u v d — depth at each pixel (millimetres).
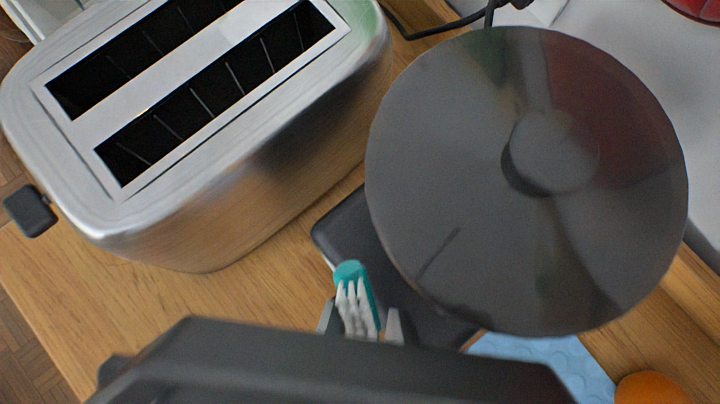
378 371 94
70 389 1247
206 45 284
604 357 428
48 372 1256
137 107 274
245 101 276
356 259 261
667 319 436
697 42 286
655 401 370
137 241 269
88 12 289
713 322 411
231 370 87
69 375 417
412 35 399
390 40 312
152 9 289
